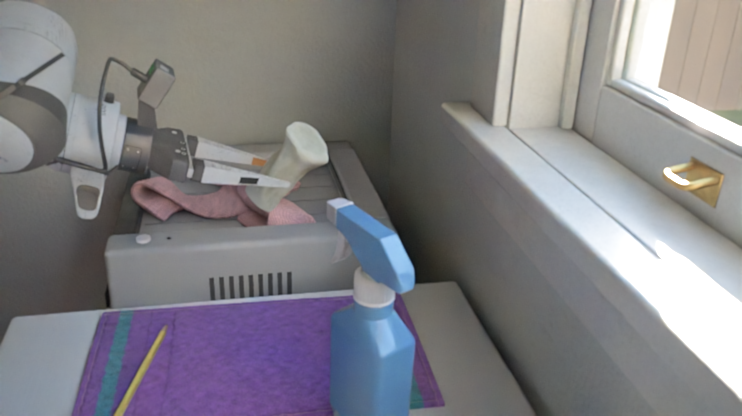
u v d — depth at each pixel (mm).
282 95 1219
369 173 1314
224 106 1206
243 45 1170
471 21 845
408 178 1182
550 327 680
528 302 727
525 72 728
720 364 386
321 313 816
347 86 1235
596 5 696
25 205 1208
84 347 751
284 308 823
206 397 679
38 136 610
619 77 686
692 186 533
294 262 884
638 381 508
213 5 1134
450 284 891
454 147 935
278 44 1181
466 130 751
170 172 762
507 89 738
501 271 796
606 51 684
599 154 685
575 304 595
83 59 1129
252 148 1159
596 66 703
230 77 1188
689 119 574
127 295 857
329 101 1240
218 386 694
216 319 798
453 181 947
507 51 720
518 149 691
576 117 749
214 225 966
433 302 852
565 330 649
